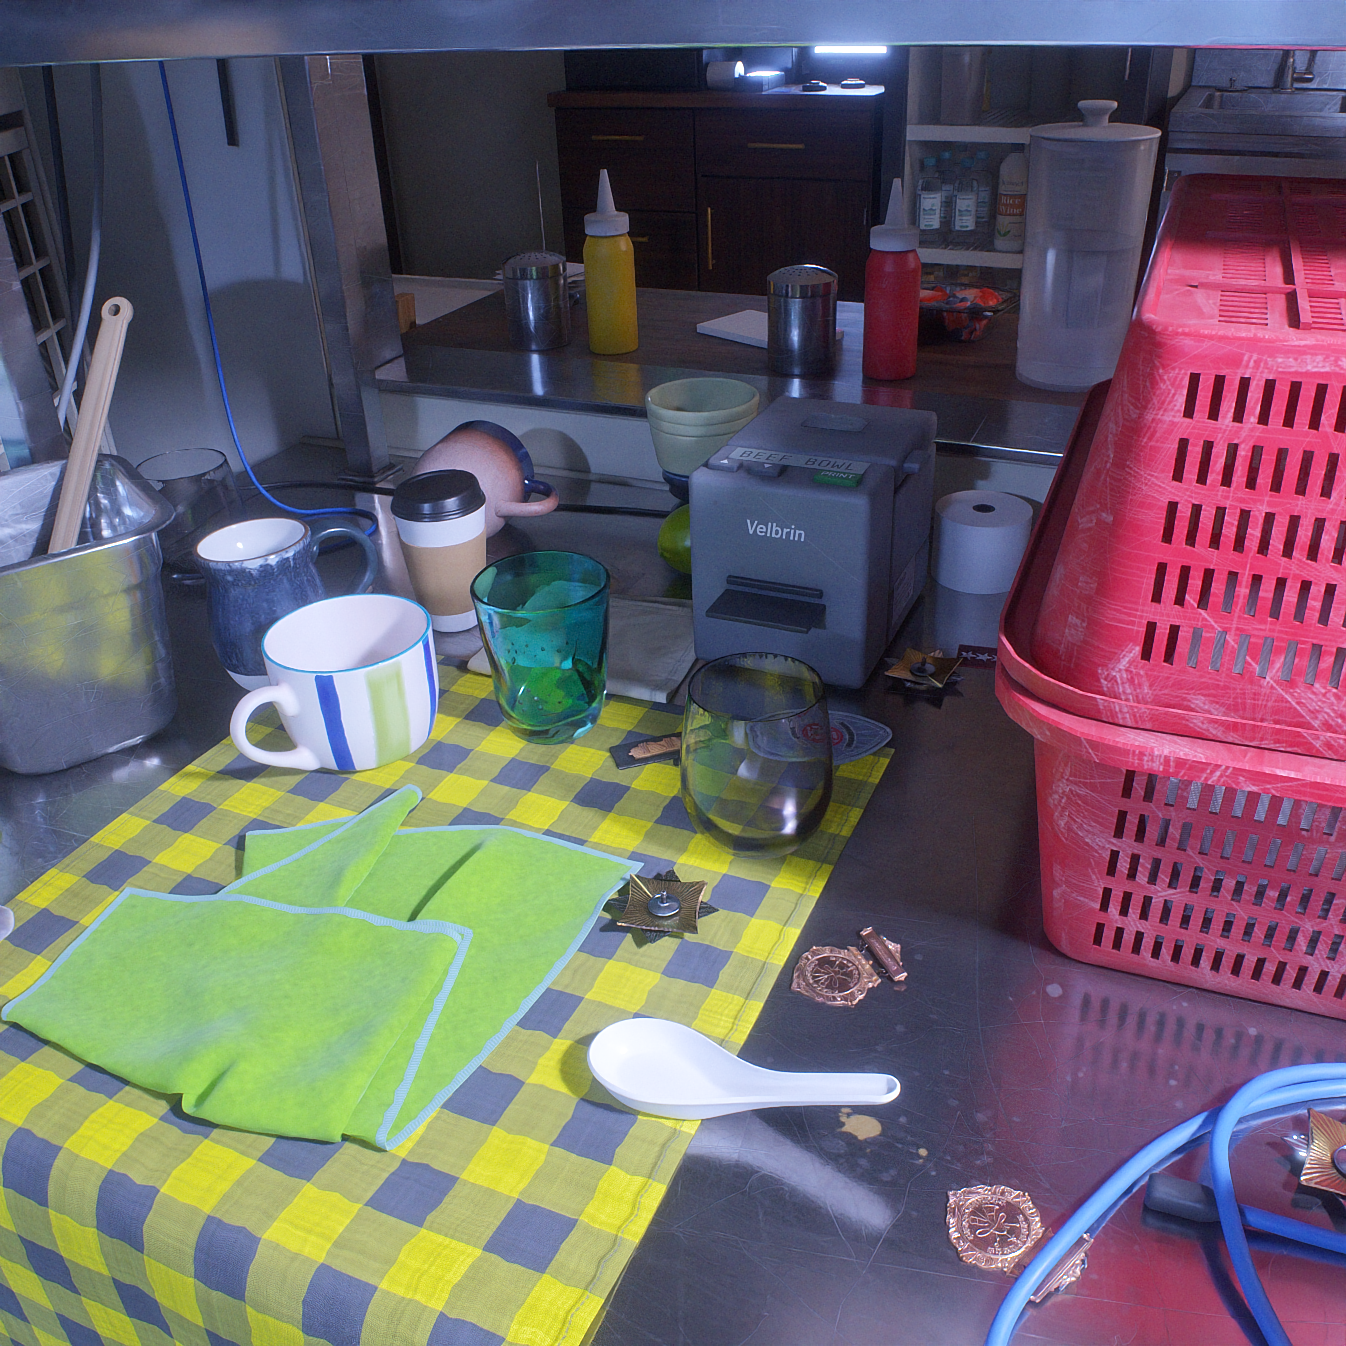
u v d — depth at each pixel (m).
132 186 1.226
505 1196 0.488
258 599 0.788
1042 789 0.555
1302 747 0.471
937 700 0.801
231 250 1.214
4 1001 0.590
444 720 0.799
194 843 0.695
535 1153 0.506
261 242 1.194
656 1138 0.511
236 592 0.786
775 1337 0.435
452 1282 0.452
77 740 0.751
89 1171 0.502
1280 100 3.019
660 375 1.192
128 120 1.189
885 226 1.139
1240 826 0.505
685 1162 0.501
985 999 0.573
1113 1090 0.524
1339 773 0.462
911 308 1.160
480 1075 0.543
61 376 1.227
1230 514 0.466
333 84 1.120
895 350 1.175
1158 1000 0.568
